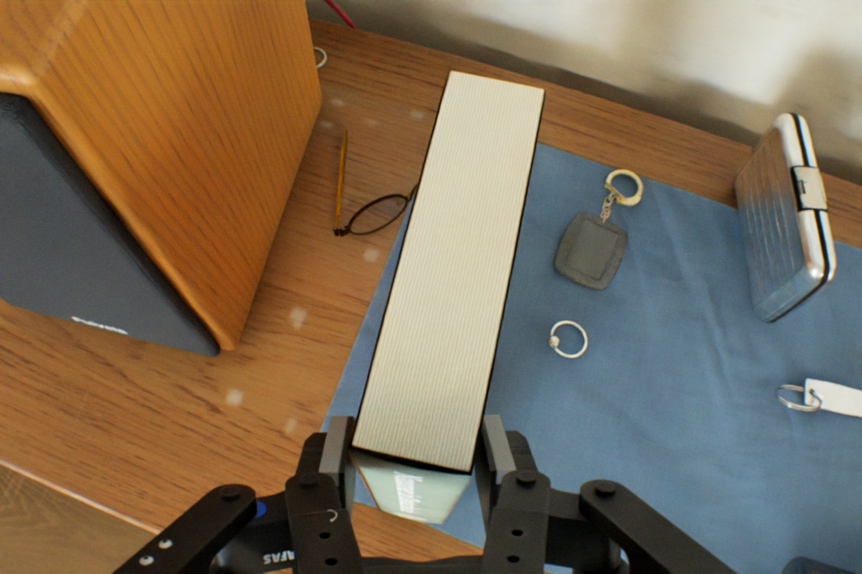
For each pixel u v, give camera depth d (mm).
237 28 294
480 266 207
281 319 413
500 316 201
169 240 279
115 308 337
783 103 484
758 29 434
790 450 388
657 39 475
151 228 261
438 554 366
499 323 201
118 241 251
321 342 408
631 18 466
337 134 460
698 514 375
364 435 188
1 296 377
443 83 478
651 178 454
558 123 468
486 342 198
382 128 463
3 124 181
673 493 379
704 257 432
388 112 468
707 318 417
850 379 405
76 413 389
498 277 206
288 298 418
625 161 458
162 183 261
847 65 431
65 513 952
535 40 518
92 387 395
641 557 143
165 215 270
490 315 201
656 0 445
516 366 404
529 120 226
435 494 236
